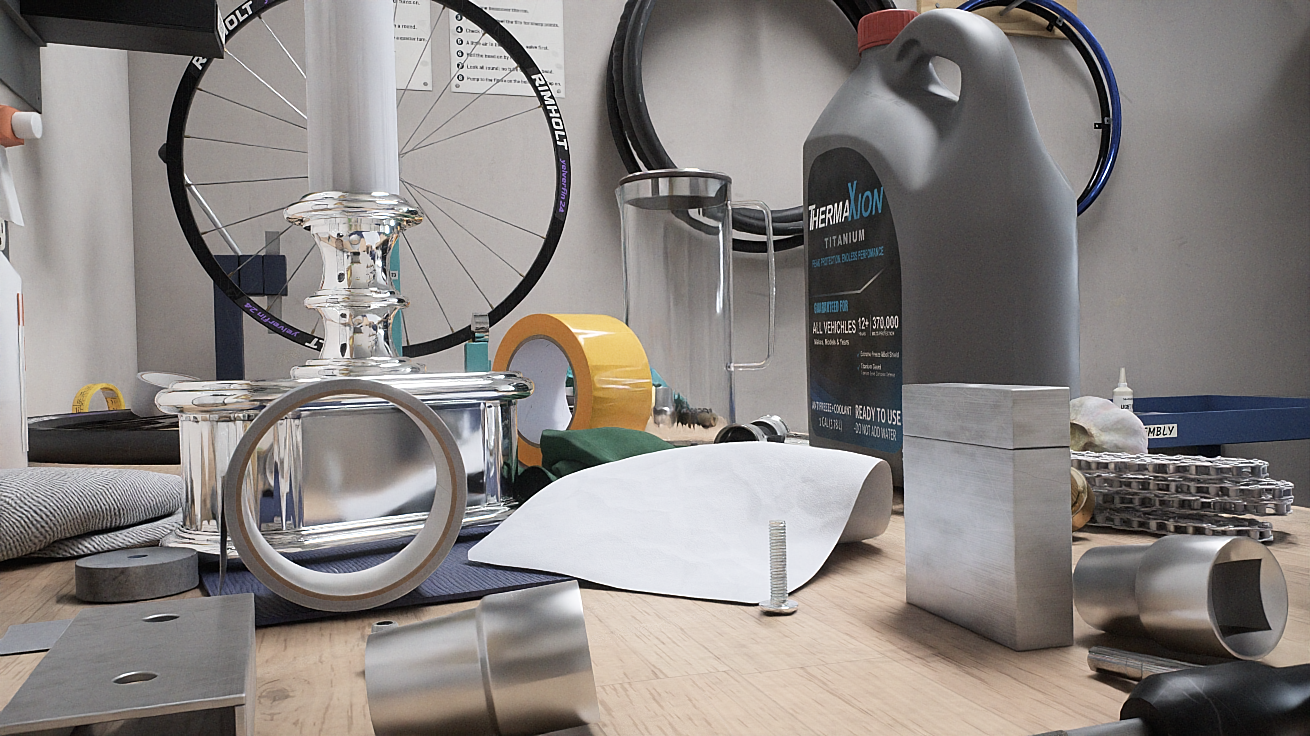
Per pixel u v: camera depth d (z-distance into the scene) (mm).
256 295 1697
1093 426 522
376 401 420
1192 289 2460
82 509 444
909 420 329
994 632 287
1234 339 2499
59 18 1113
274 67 1843
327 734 228
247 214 1832
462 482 340
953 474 305
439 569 389
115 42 1195
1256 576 263
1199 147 2462
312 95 444
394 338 1424
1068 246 570
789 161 2144
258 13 1430
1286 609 261
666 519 393
